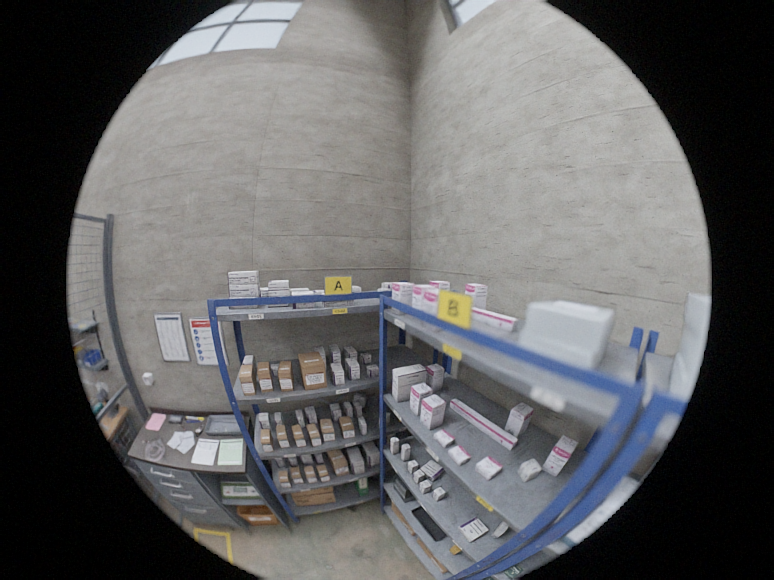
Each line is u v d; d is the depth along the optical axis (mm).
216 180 911
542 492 294
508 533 341
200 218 902
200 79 635
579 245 542
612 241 428
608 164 381
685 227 169
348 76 1141
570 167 518
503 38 514
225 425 917
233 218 1001
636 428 111
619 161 339
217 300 660
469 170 978
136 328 712
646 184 272
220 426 892
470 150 948
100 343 498
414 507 797
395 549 698
